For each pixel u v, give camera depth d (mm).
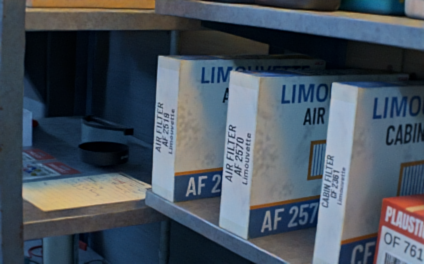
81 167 1275
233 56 1018
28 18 909
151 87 1548
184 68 937
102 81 1735
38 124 1593
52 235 997
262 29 986
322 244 748
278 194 856
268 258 808
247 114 825
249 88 819
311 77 844
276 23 767
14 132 930
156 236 1579
